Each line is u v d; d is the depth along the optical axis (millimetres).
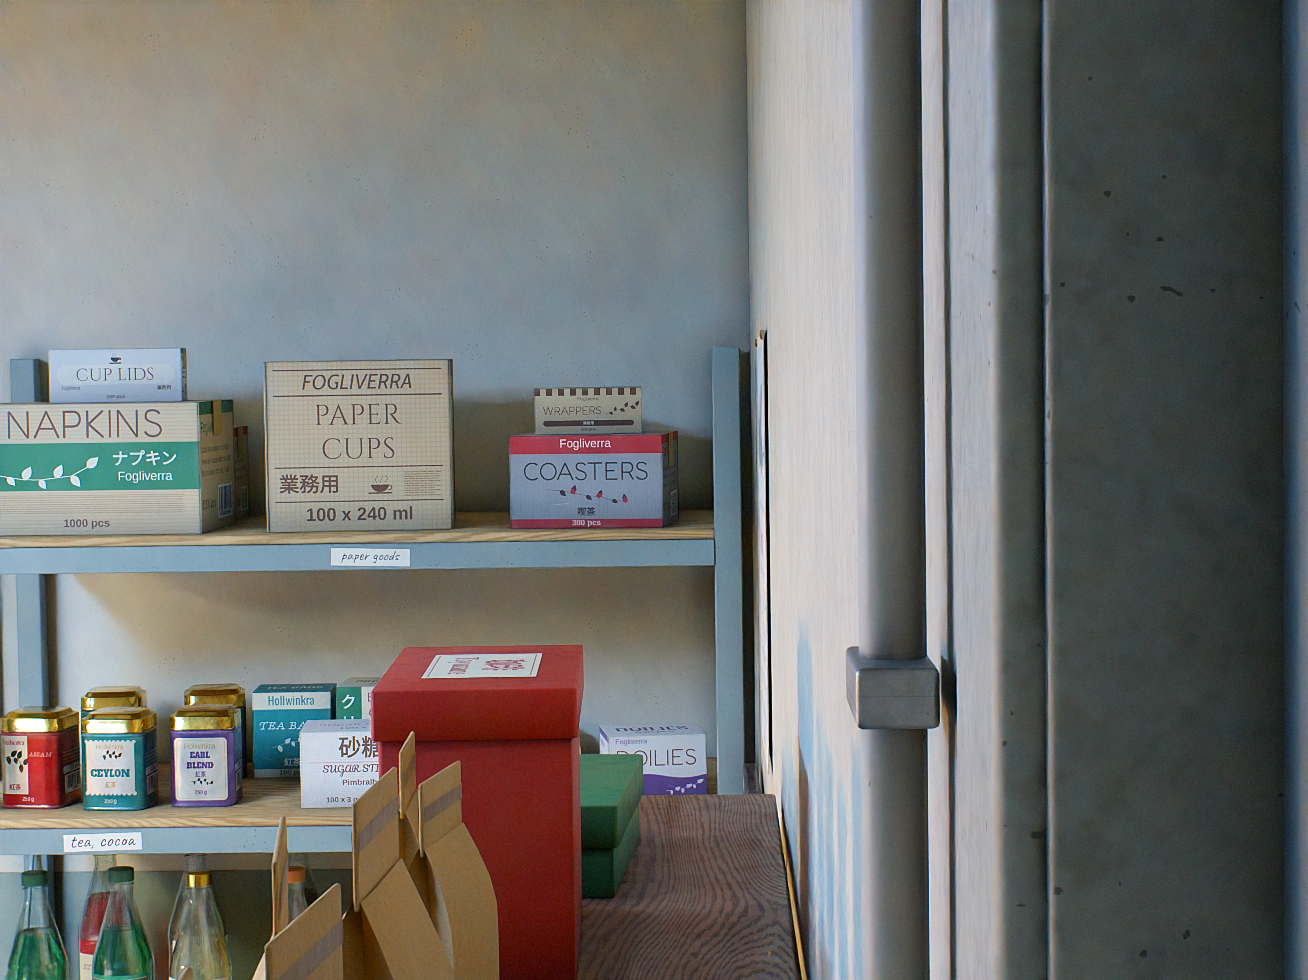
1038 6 377
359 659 3606
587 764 1902
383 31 3560
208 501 3236
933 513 618
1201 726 378
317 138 3570
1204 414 375
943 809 601
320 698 3465
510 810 1472
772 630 2393
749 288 3551
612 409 3224
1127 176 374
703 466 3580
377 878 1029
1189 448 376
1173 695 378
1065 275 375
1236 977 380
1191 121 373
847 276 993
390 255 3576
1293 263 360
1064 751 379
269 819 3166
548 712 1466
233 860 3626
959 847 439
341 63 3563
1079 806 379
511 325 3576
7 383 3599
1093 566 377
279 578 3603
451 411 3283
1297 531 360
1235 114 373
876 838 580
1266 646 377
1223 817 378
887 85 570
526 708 1466
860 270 577
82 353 3220
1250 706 378
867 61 571
